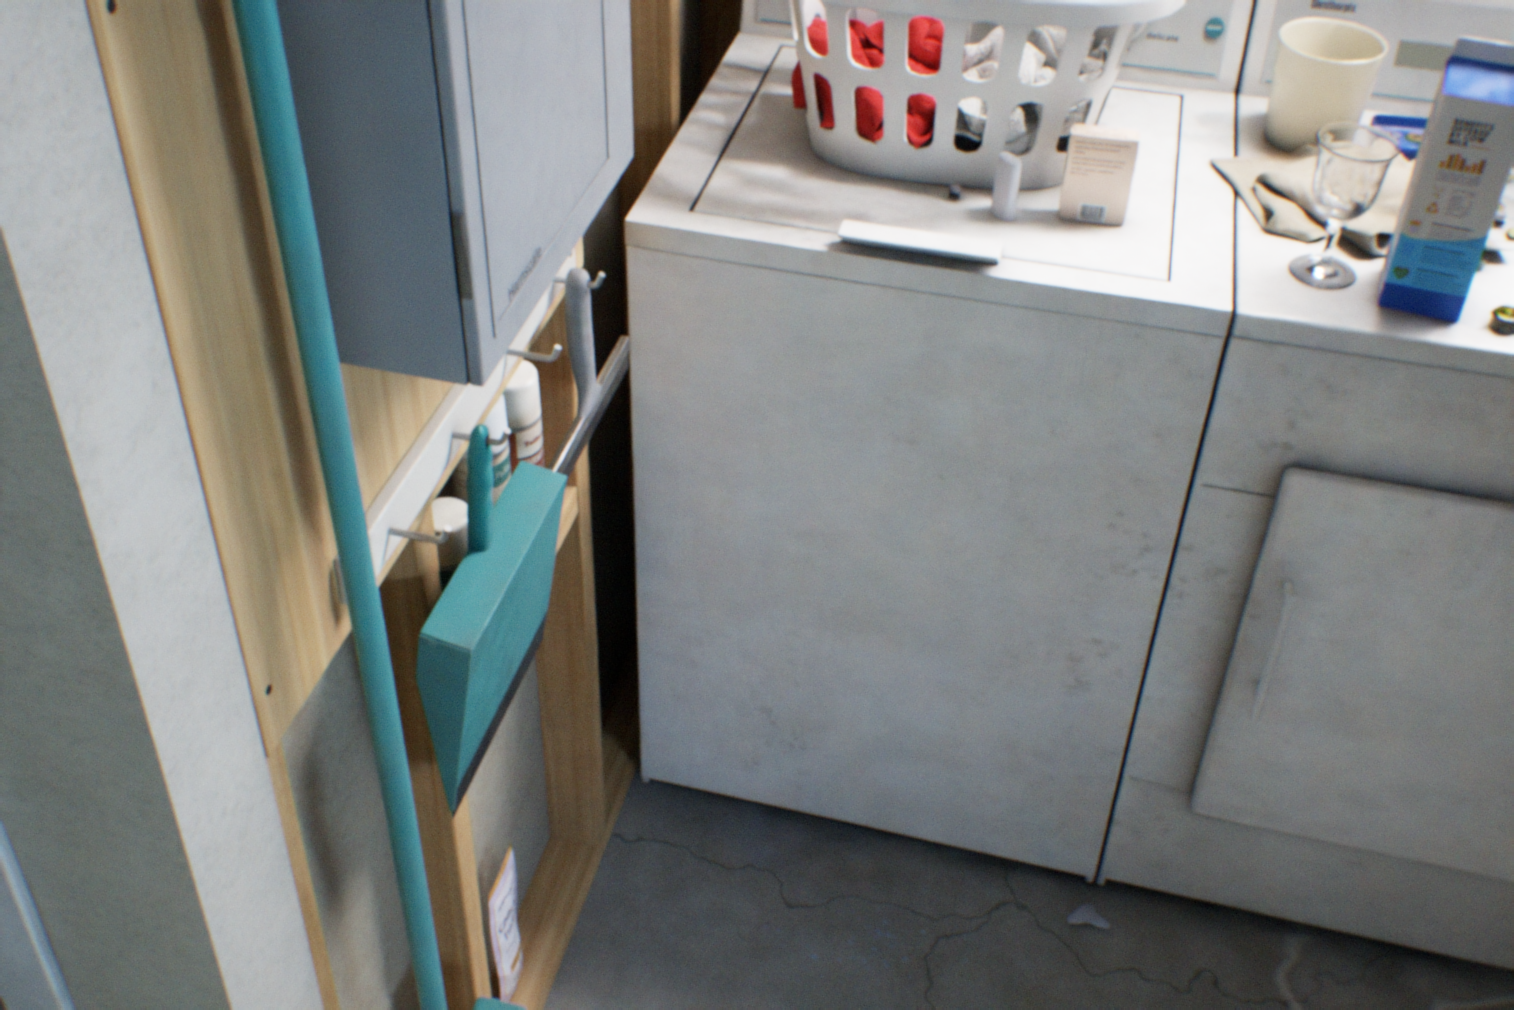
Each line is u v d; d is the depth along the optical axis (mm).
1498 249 1714
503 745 1933
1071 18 1642
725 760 2238
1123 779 2069
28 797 1033
